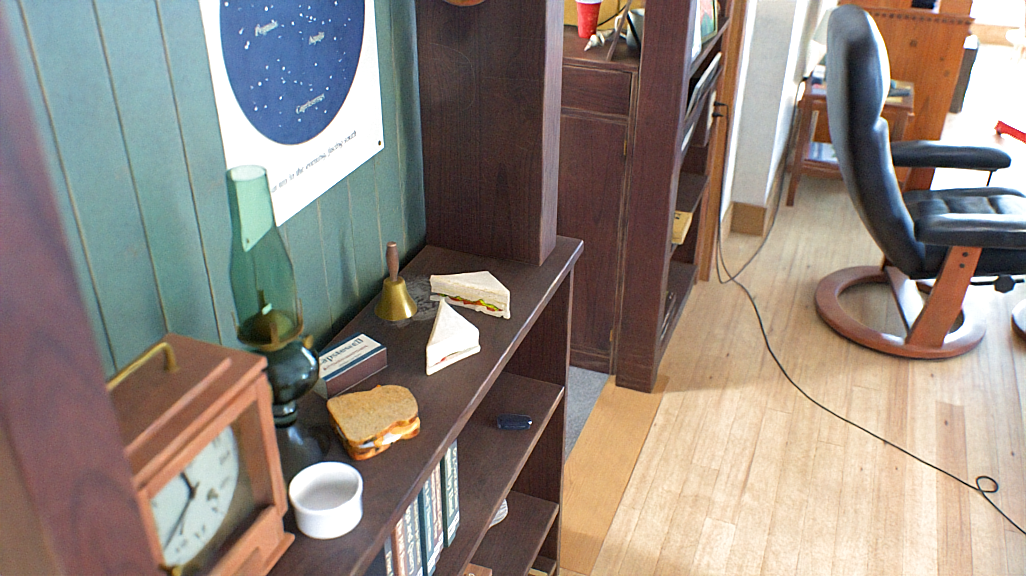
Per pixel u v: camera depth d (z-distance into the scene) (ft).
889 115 12.418
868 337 10.273
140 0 3.353
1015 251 9.478
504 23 4.969
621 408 9.409
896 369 10.044
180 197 3.766
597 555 7.712
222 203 4.032
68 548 2.138
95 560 2.233
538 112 5.148
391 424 4.183
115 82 3.316
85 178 3.271
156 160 3.592
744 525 8.036
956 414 9.378
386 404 4.307
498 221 5.598
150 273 3.685
